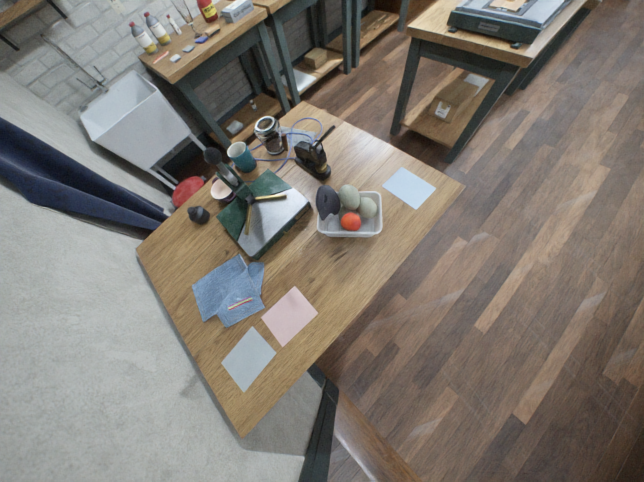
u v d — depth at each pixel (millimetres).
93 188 720
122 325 475
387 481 978
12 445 227
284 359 495
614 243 1169
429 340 1178
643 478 817
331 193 510
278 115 2152
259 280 572
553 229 1264
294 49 2148
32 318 341
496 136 1588
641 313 1025
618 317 1040
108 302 492
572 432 917
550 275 1176
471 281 1249
